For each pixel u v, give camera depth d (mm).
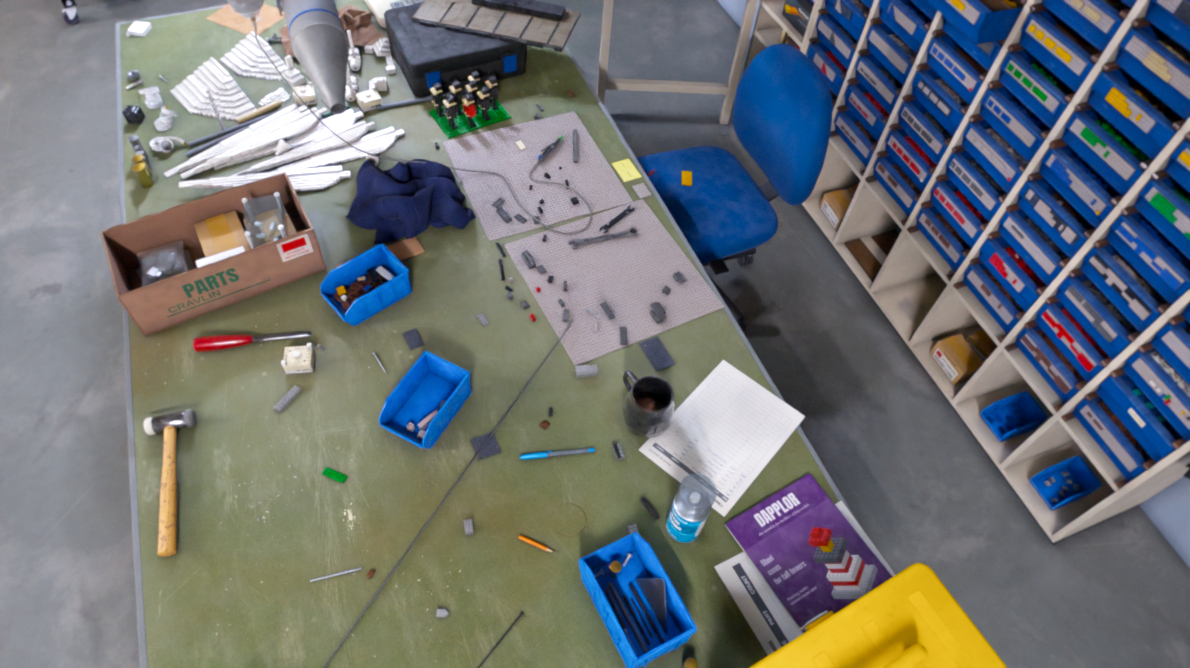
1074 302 1937
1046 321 2043
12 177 2983
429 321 1676
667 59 3644
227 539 1367
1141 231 1731
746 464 1507
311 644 1269
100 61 3444
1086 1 1692
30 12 3653
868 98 2593
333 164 1951
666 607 1330
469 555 1374
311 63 1381
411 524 1402
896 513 2322
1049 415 2475
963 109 2118
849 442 2461
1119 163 1725
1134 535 2313
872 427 2498
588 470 1484
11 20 3608
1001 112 2001
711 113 3418
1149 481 1925
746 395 1602
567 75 2221
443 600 1324
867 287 2766
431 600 1323
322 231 1816
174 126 2013
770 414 1577
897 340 2715
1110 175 1781
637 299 1739
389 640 1280
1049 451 2395
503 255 1794
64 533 2156
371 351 1622
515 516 1421
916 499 2353
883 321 2763
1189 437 1761
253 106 2056
